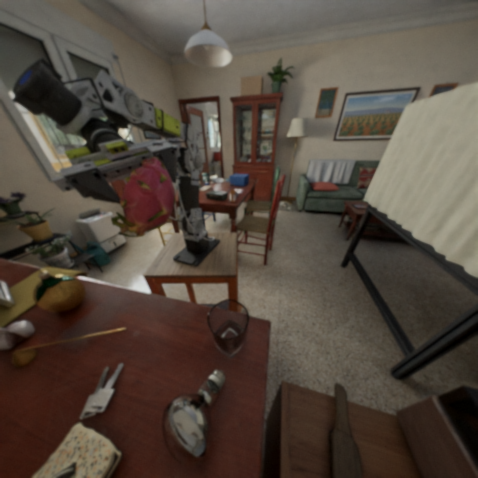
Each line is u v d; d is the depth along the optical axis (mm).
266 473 488
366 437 342
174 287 1565
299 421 364
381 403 845
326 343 1103
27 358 317
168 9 2024
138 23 2243
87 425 246
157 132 432
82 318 401
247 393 275
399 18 2198
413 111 995
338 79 2695
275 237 2376
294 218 2974
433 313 1283
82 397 274
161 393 277
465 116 703
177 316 402
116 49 2163
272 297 1443
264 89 2997
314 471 308
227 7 2011
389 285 1542
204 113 4635
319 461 317
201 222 630
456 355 1029
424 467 290
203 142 4512
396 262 1836
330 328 1193
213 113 5213
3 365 316
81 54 1799
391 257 1917
